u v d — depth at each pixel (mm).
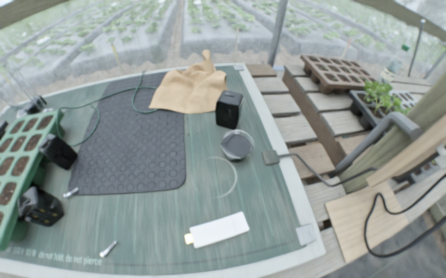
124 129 355
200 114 392
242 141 319
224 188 284
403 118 170
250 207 263
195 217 251
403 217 244
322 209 282
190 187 283
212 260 211
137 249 213
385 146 213
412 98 465
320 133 481
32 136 269
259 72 573
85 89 469
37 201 176
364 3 468
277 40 573
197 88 405
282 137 392
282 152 336
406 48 421
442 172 311
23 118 301
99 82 497
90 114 392
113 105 406
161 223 242
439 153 103
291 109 456
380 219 250
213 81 379
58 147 256
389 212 245
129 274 187
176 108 391
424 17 481
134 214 247
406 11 470
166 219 247
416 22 509
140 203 260
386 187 294
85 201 251
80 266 181
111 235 221
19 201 166
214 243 227
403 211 211
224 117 342
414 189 288
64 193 254
